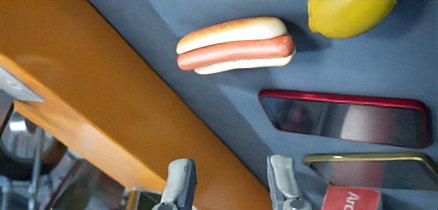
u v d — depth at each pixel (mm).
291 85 438
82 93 451
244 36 350
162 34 455
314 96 426
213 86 507
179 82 534
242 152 647
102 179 2454
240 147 634
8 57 392
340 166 529
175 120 561
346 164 518
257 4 356
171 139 555
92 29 460
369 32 333
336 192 588
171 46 468
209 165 617
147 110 522
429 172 458
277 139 560
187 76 512
